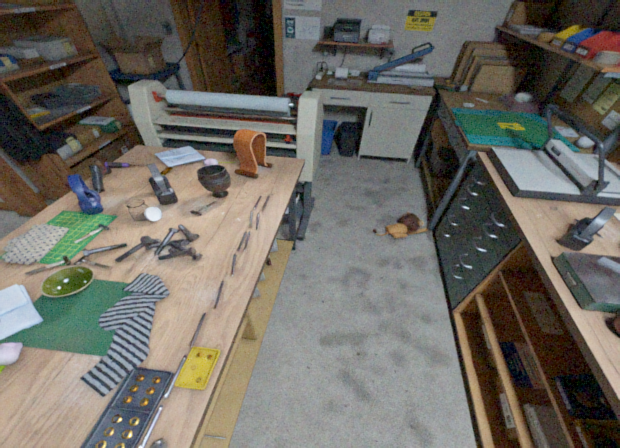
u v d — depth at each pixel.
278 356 1.598
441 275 2.079
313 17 2.815
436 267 2.135
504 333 1.388
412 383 1.516
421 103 2.751
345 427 1.357
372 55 3.013
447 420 1.394
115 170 1.476
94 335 0.811
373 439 1.326
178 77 3.332
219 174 1.207
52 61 2.102
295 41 2.994
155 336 0.819
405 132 2.997
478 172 1.736
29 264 0.987
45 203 2.440
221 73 3.919
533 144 1.826
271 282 1.833
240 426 1.346
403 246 2.291
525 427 1.096
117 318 0.837
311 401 1.435
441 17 2.705
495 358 1.299
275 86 5.416
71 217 1.187
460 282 1.734
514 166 1.500
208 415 1.012
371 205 2.689
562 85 2.216
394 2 2.660
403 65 2.865
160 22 3.000
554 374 1.014
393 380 1.524
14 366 0.745
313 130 1.608
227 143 1.834
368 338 1.696
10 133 1.899
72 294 0.862
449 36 2.812
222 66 3.907
